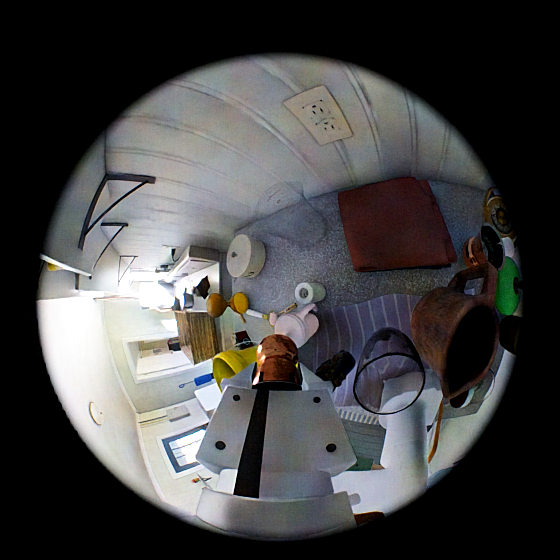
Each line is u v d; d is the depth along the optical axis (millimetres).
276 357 182
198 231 505
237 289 560
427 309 123
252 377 135
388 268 203
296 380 150
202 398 1744
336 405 300
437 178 89
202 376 2693
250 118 87
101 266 236
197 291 797
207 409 1553
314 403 84
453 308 67
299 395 94
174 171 160
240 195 315
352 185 251
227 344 698
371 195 192
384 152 114
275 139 139
